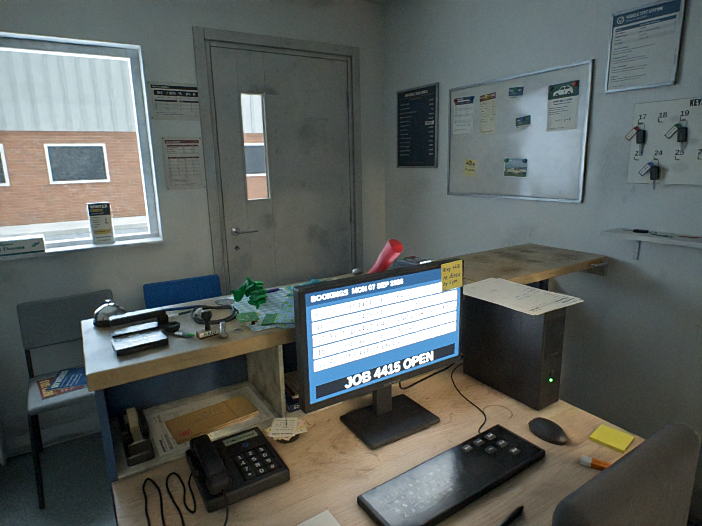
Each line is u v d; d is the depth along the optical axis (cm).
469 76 238.8
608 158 183.2
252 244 272.2
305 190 284.7
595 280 194.8
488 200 239.2
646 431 184.7
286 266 286.7
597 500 65.1
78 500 193.5
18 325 216.1
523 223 222.4
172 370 99.5
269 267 280.6
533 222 217.5
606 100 180.8
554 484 94.7
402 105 286.5
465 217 254.9
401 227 306.3
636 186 175.5
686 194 161.5
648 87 165.9
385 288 109.3
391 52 290.6
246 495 92.5
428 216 281.5
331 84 281.6
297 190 281.8
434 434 113.1
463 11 236.3
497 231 236.9
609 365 194.5
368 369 110.8
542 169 208.4
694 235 161.1
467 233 255.3
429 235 283.1
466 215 254.1
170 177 240.9
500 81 221.5
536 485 94.6
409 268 113.7
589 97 185.1
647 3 163.7
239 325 116.2
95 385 91.6
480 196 241.6
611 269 188.3
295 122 273.3
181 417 120.8
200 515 88.6
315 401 104.0
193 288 247.2
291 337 114.1
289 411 124.4
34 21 199.8
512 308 117.6
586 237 195.7
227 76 247.8
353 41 284.4
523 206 221.1
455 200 259.8
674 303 169.6
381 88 301.3
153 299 237.2
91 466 215.5
